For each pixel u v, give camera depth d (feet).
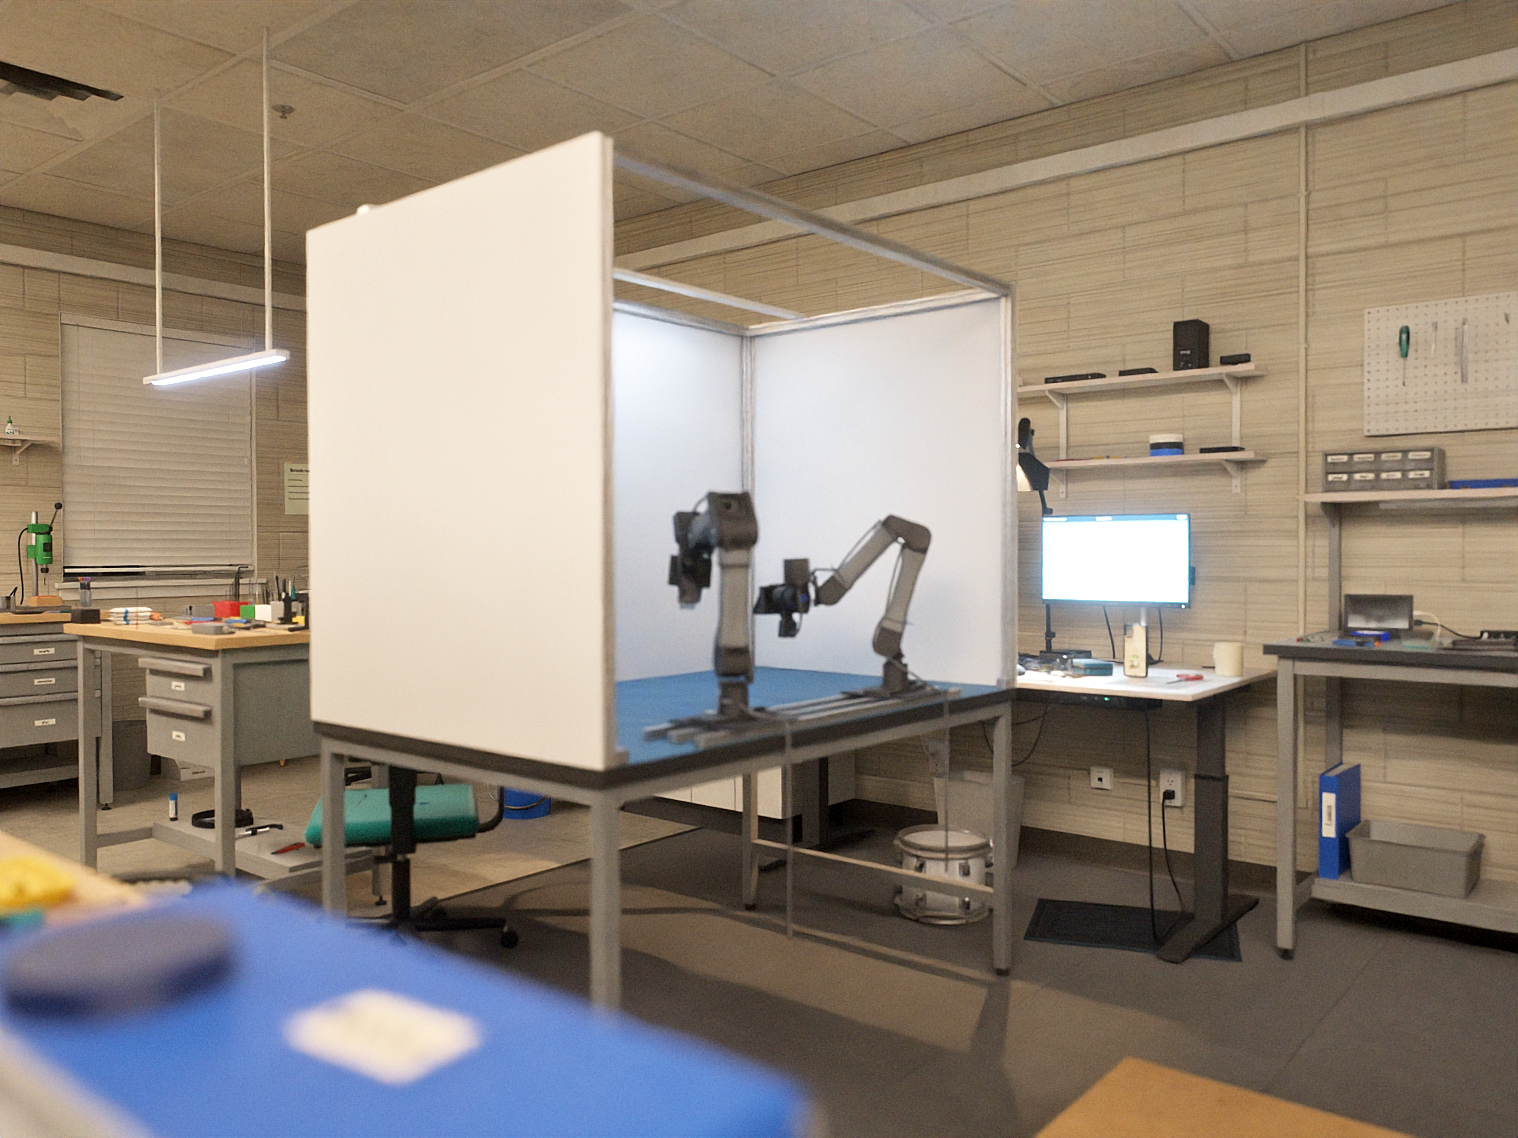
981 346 10.186
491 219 6.879
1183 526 11.947
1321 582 11.864
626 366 10.611
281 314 20.724
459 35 11.702
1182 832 12.787
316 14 11.197
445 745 7.274
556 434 6.526
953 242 14.503
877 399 10.895
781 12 11.149
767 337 11.741
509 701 6.827
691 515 8.138
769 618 11.771
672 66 12.391
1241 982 9.819
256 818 13.413
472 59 12.277
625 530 10.614
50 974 1.822
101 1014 1.800
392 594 7.596
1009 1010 9.242
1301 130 11.881
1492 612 10.916
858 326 11.023
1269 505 12.165
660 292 17.727
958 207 14.453
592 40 11.759
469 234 7.018
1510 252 10.789
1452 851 10.190
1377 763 11.550
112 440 18.619
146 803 16.900
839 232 7.985
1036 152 13.781
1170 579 12.040
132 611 12.459
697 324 11.192
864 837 14.777
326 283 8.070
